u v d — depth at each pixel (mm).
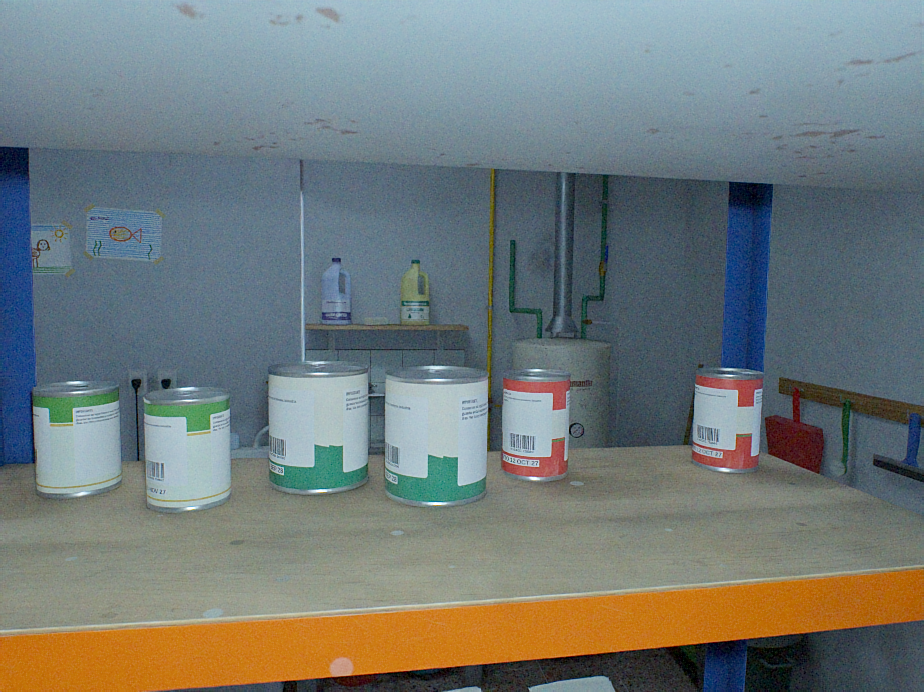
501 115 234
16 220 666
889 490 1857
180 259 2657
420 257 2833
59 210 2559
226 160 2657
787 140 263
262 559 453
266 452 2651
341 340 2802
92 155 2564
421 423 564
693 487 639
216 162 2651
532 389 645
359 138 273
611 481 656
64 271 2581
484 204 2864
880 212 1892
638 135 260
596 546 486
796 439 2168
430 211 2824
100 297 2614
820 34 156
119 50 173
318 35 162
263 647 374
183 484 542
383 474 670
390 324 2783
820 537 508
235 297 2709
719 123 239
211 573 428
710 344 2822
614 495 611
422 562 453
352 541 489
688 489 632
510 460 663
